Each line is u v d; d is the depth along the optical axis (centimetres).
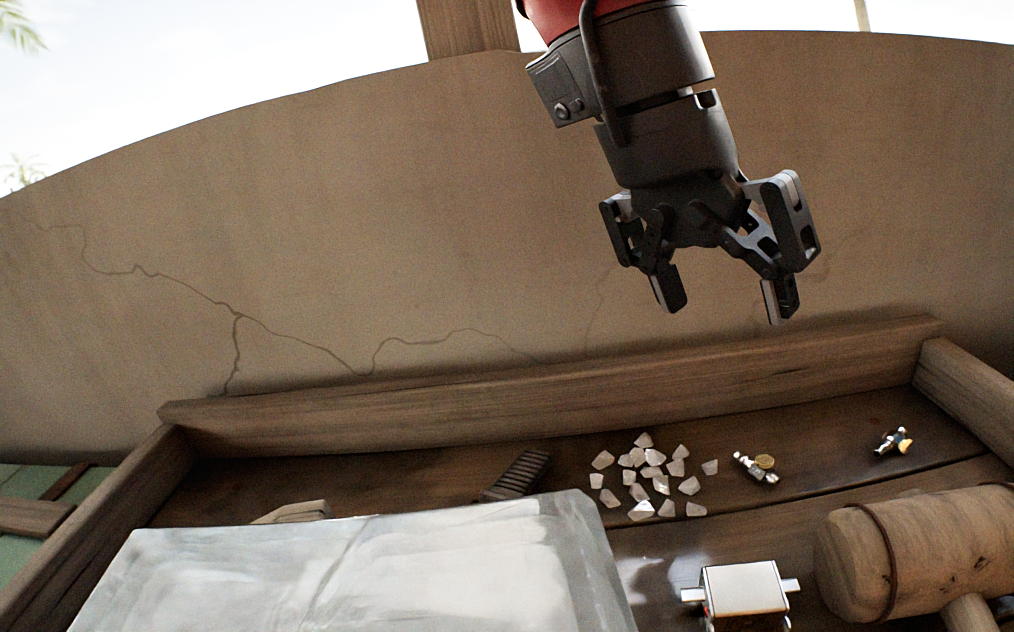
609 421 48.9
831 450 40.3
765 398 47.5
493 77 40.7
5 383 59.7
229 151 43.6
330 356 55.2
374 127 42.9
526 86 41.1
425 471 47.8
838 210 45.6
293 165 44.5
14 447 67.5
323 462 51.1
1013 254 46.6
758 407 48.0
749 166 43.9
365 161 44.5
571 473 44.5
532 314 52.3
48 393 60.1
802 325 52.2
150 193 45.5
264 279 50.5
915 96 39.0
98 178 44.4
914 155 42.1
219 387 57.9
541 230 47.8
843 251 47.8
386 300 51.7
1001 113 38.6
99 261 49.3
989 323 51.6
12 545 40.0
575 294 51.1
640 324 52.6
